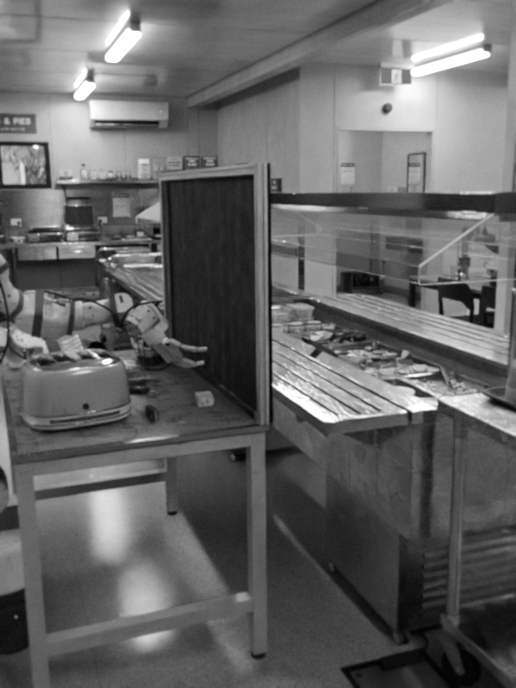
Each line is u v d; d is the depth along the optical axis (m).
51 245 8.694
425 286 6.255
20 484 1.994
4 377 2.819
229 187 2.401
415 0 4.364
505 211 2.109
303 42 5.938
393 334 3.517
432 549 2.394
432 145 7.663
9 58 6.662
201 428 2.185
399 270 10.445
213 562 3.001
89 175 9.360
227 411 2.350
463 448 2.097
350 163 10.517
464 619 2.206
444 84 7.578
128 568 2.961
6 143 8.961
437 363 3.134
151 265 6.683
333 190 7.393
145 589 2.804
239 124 8.891
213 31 5.632
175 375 2.816
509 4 4.899
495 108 7.831
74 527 3.329
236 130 9.020
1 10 4.909
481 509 2.294
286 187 7.613
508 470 2.300
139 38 5.855
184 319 3.107
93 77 7.794
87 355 2.325
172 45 6.153
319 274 7.520
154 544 3.160
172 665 2.353
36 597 2.071
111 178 9.219
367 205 2.813
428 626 2.546
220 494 3.672
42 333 2.294
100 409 2.178
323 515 3.422
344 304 4.124
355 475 2.546
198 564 2.987
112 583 2.849
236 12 5.036
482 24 5.490
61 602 2.721
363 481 2.490
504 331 3.831
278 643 2.461
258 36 5.834
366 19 4.935
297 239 7.442
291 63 6.303
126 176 9.274
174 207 3.094
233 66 7.230
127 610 2.665
